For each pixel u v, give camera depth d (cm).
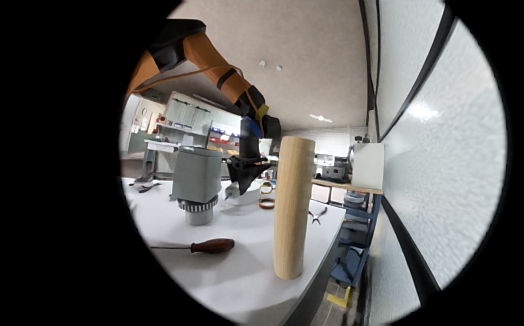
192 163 12.3
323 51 102.7
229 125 206.6
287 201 9.7
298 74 149.7
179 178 10.2
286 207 9.6
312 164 11.9
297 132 494.7
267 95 216.4
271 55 110.0
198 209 11.4
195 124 135.3
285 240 8.8
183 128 106.2
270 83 173.7
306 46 97.1
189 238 7.3
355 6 43.6
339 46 92.1
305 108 273.6
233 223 16.5
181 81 114.4
